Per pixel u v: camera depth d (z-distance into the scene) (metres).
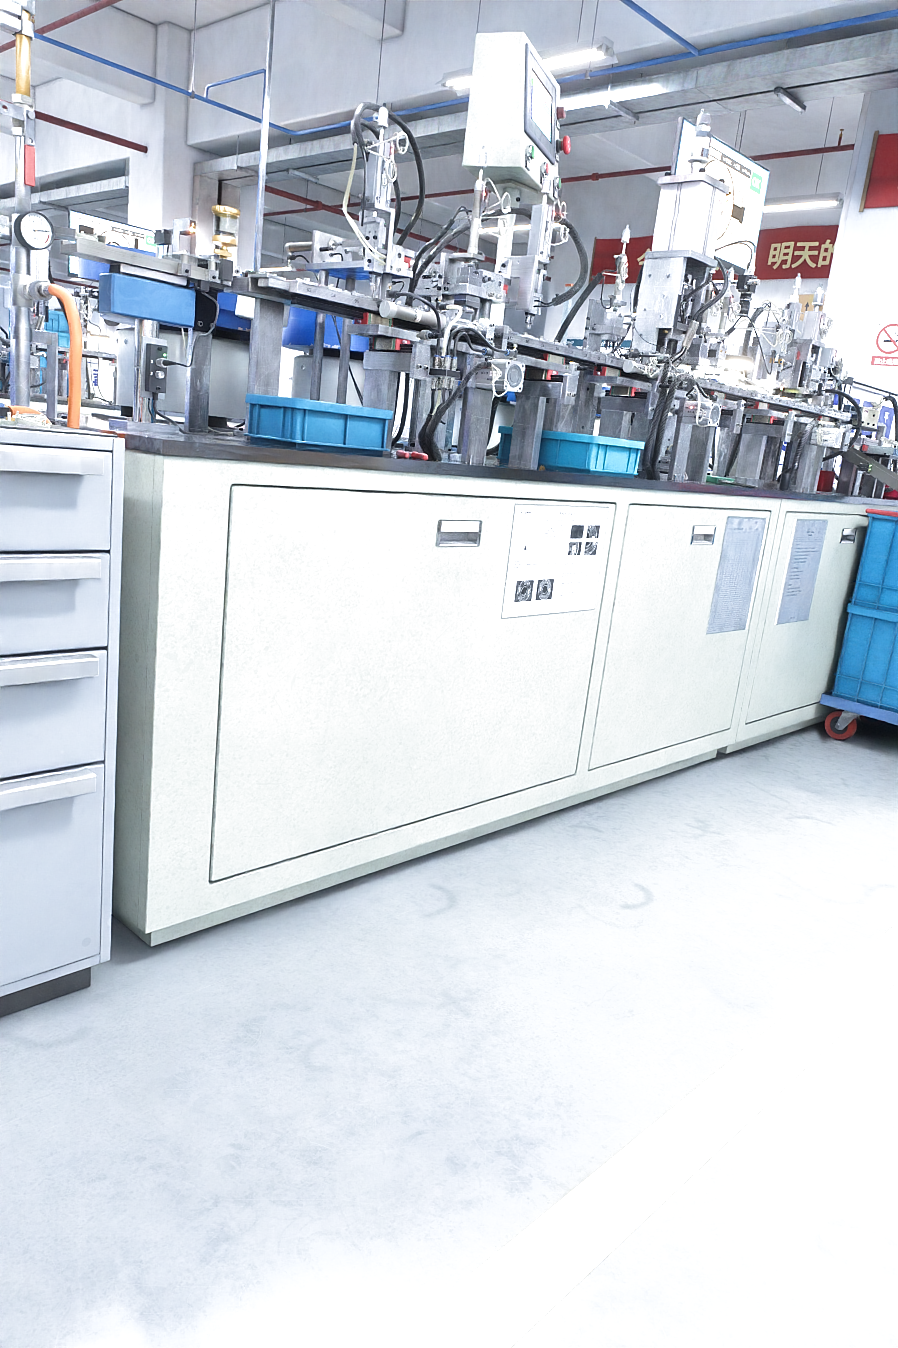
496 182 2.190
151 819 1.378
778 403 2.742
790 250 9.684
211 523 1.330
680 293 2.324
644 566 2.168
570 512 1.918
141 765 1.377
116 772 1.432
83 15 6.422
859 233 5.732
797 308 2.941
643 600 2.201
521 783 2.027
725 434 2.853
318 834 1.629
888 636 2.954
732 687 2.650
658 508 2.151
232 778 1.466
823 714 3.201
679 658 2.391
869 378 5.774
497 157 2.072
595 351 2.097
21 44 1.314
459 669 1.790
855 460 3.072
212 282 1.516
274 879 1.581
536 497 1.830
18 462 1.075
